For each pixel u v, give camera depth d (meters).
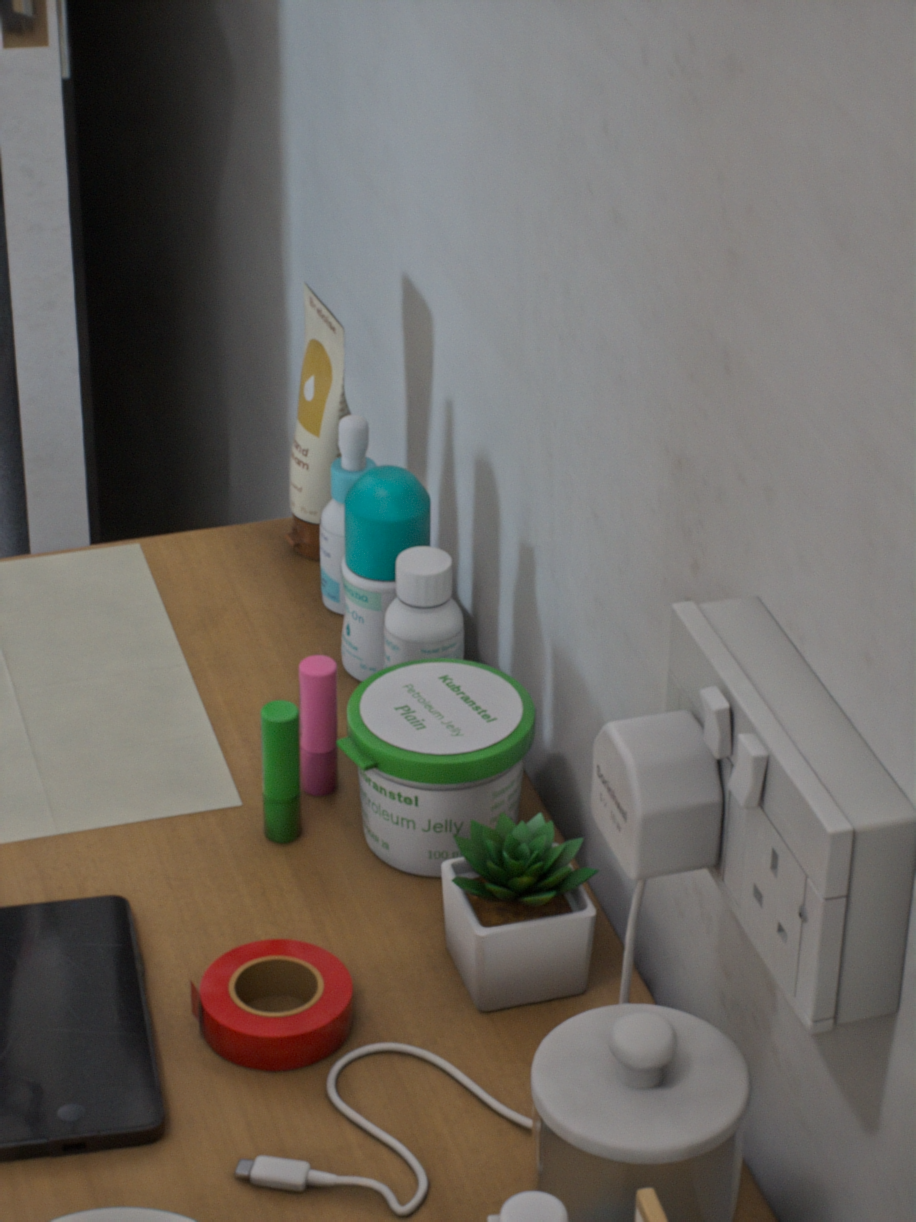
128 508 2.480
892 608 0.963
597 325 1.213
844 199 0.952
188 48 1.946
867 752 0.995
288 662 1.429
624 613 1.234
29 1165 1.130
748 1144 1.182
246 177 1.830
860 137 0.933
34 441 1.719
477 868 1.196
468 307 1.393
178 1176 1.126
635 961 1.292
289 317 1.771
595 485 1.247
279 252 1.771
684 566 1.153
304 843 1.306
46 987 1.206
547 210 1.254
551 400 1.289
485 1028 1.201
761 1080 1.155
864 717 1.000
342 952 1.242
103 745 1.368
